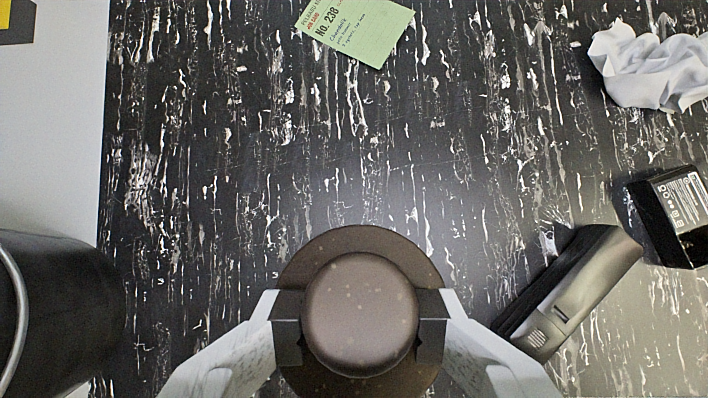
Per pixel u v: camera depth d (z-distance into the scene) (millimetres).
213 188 415
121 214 414
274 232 404
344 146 416
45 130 435
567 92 415
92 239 412
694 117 405
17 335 248
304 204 408
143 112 432
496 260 390
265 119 425
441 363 91
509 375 66
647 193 370
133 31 449
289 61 435
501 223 396
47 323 286
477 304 384
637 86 378
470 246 393
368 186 408
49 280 304
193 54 441
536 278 385
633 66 399
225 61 438
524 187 401
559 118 411
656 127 405
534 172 403
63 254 343
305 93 428
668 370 367
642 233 388
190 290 398
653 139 403
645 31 423
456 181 405
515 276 387
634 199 389
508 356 72
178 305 396
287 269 118
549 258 388
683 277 380
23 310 259
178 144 424
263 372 86
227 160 419
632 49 402
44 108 439
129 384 385
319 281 82
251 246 403
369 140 416
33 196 423
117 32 450
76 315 320
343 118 421
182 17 450
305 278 114
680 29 422
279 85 431
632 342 372
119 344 392
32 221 418
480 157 408
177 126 428
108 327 365
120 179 421
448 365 88
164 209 413
